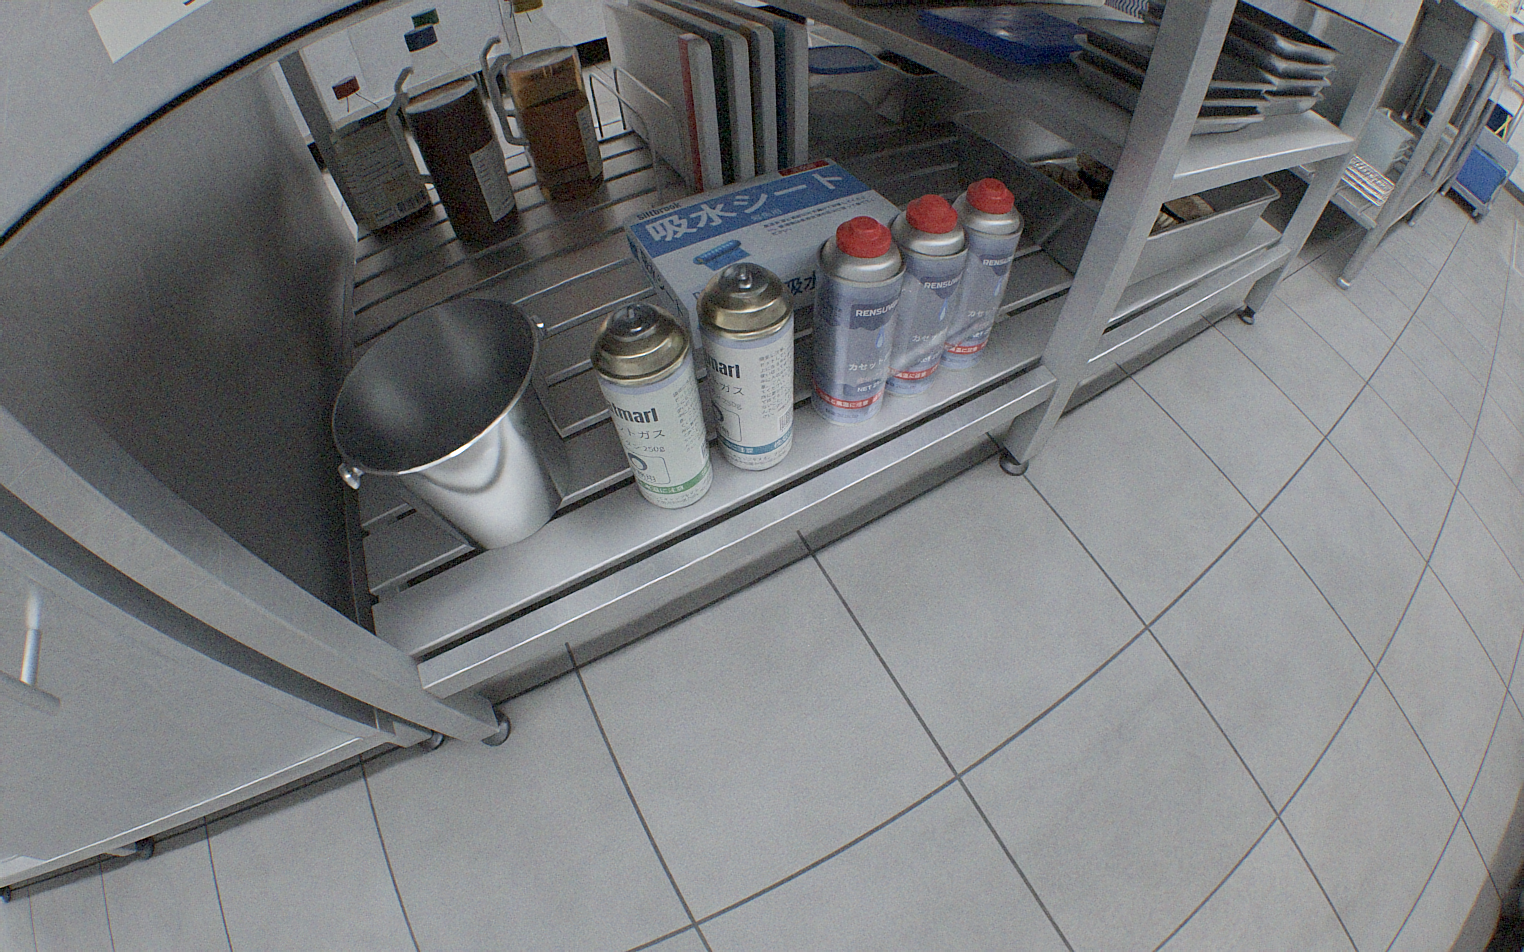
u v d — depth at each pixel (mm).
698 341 606
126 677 217
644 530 495
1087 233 611
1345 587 601
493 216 741
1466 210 1522
